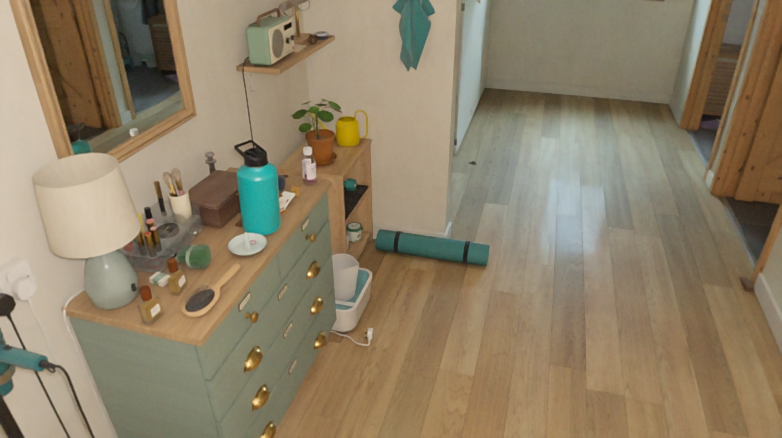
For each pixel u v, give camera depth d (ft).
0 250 4.148
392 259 9.927
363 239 10.148
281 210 6.080
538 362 7.728
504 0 17.031
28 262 4.416
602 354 7.844
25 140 4.237
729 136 11.290
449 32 8.288
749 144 11.230
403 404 7.113
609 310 8.671
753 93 10.693
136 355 4.818
